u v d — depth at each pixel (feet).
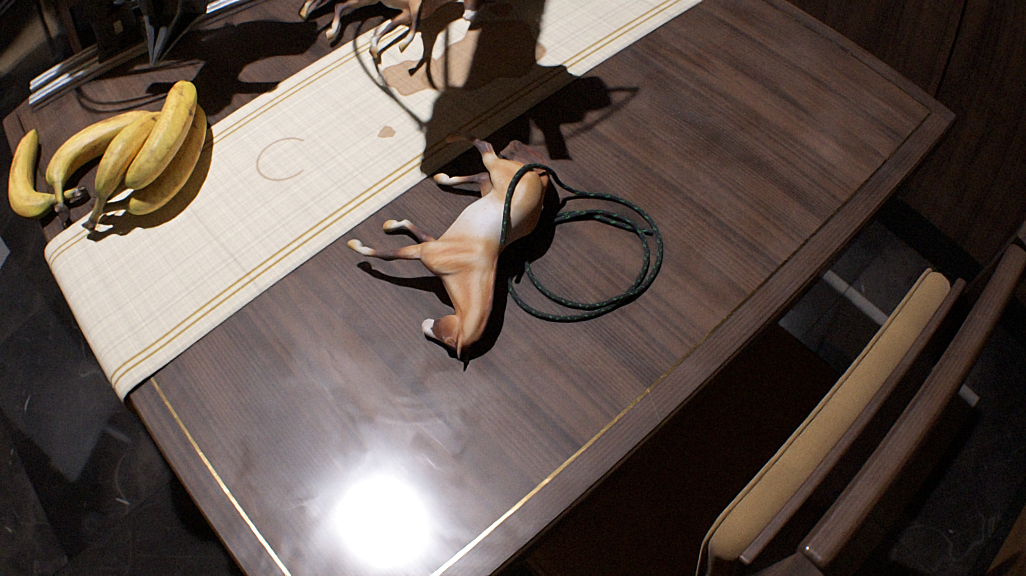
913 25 4.310
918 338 2.094
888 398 2.016
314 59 3.013
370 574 1.924
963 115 4.396
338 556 1.951
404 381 2.226
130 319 2.358
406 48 3.016
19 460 4.692
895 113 2.784
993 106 4.129
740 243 2.455
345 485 2.059
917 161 2.651
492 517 2.003
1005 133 4.161
